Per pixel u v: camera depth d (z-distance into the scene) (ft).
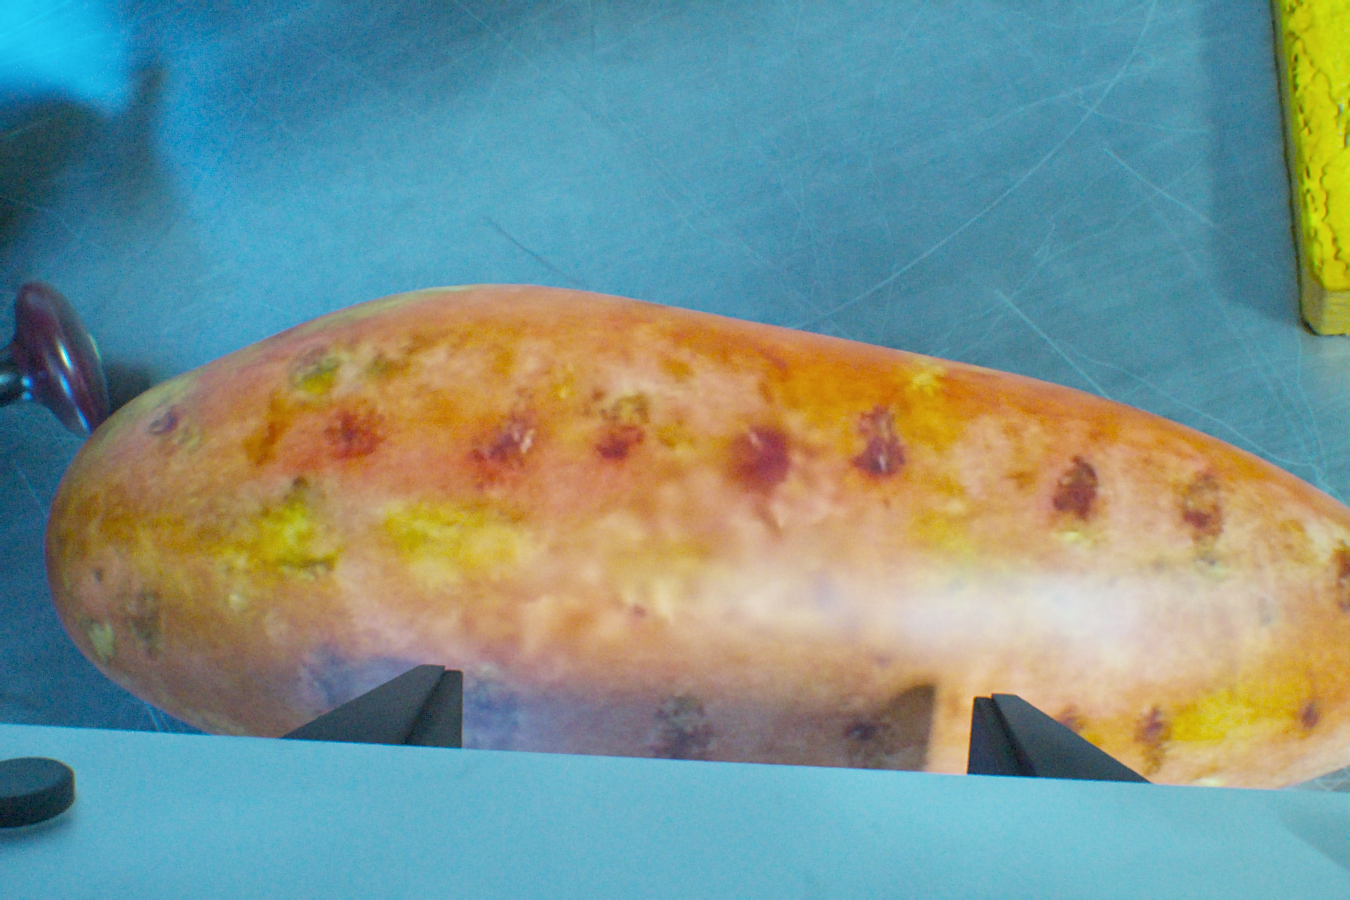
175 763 0.294
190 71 1.171
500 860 0.262
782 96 0.978
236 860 0.258
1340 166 0.769
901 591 0.582
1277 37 0.856
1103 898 0.258
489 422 0.608
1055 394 0.649
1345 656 0.603
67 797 0.272
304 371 0.636
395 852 0.263
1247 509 0.612
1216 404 0.811
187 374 0.681
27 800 0.265
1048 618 0.586
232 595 0.610
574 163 1.014
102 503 0.643
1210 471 0.622
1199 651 0.590
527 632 0.581
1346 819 0.293
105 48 1.146
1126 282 0.854
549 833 0.273
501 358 0.620
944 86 0.941
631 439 0.604
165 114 1.162
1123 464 0.615
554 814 0.281
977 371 0.657
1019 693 0.587
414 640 0.590
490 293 0.653
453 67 1.082
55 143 1.192
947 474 0.604
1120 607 0.588
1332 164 0.769
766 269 0.934
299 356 0.643
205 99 1.154
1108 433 0.628
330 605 0.596
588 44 1.048
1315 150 0.776
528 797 0.287
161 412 0.658
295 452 0.616
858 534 0.587
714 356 0.627
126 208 1.139
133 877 0.250
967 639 0.583
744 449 0.603
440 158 1.054
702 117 0.993
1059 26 0.929
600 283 0.971
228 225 1.097
